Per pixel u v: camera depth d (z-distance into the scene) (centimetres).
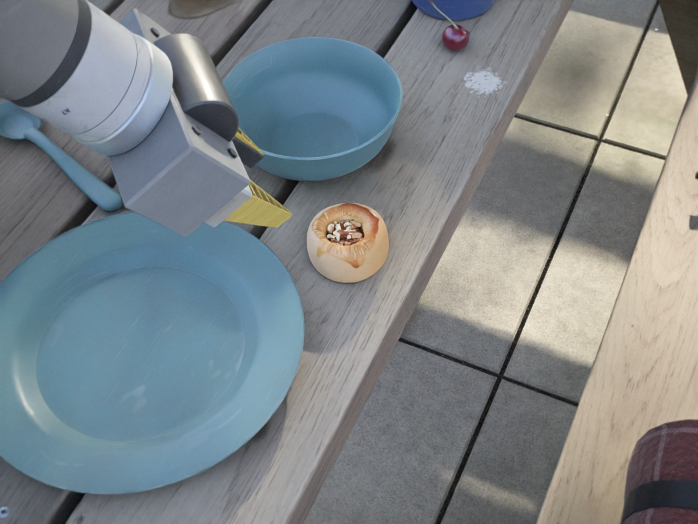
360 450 140.7
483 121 77.2
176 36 50.8
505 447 140.3
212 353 62.8
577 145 181.1
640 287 103.0
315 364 62.5
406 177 73.3
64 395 61.0
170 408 60.1
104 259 67.3
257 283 65.0
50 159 75.7
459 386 147.4
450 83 80.3
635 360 97.0
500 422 143.1
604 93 190.6
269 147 75.1
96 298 66.0
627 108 187.5
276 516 55.7
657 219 109.3
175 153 46.1
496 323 154.9
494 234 167.2
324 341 63.6
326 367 62.3
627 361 96.9
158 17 87.5
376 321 64.6
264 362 60.9
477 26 85.3
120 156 48.4
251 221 55.2
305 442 58.8
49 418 59.5
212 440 57.2
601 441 91.1
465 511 134.0
